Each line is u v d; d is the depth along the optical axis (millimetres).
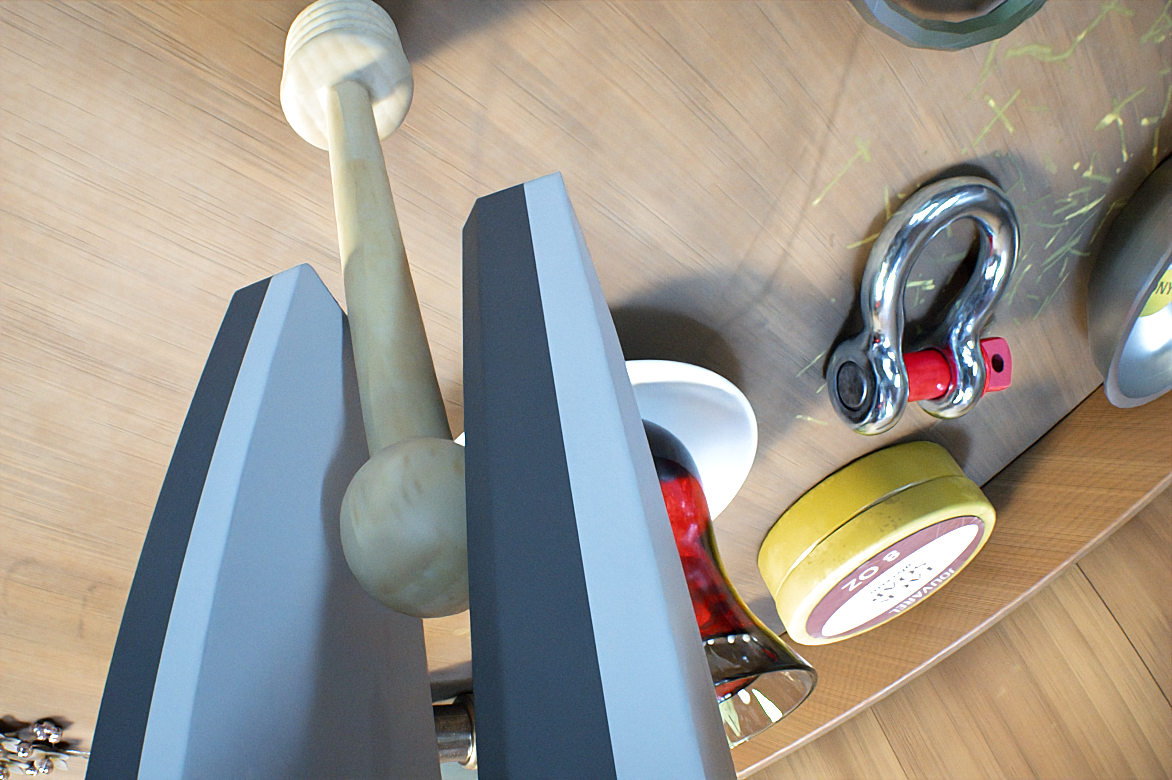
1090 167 194
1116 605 287
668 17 132
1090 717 277
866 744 354
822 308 205
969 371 206
